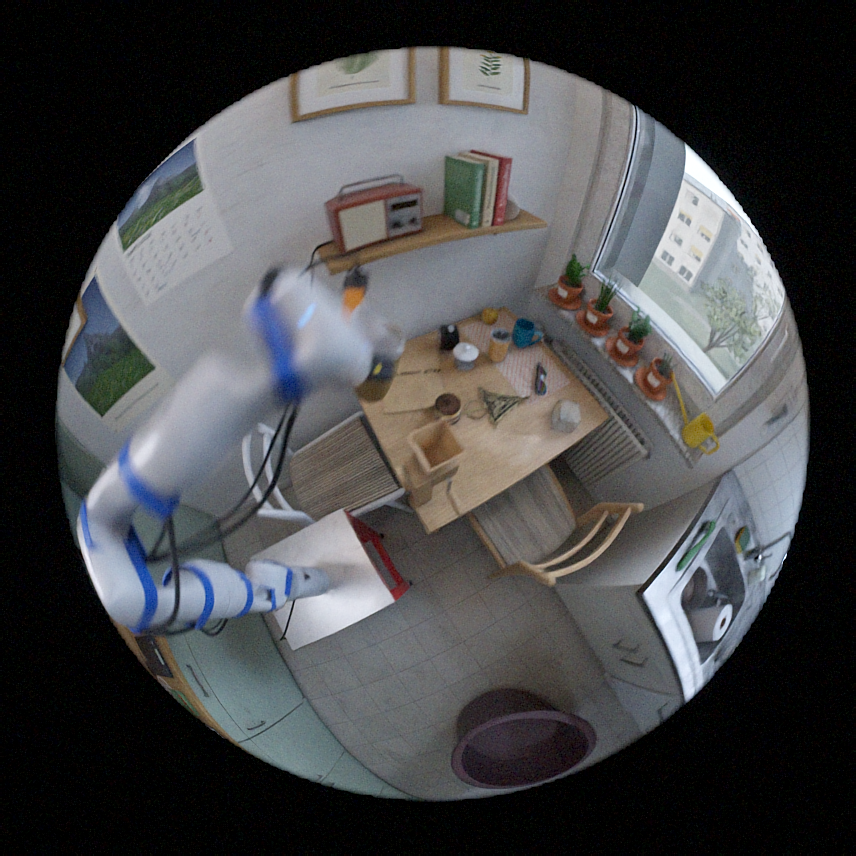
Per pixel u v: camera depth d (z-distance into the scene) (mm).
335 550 775
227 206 419
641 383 833
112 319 377
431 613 1260
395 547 1430
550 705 853
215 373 154
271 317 164
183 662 429
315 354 177
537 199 823
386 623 1229
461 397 1000
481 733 876
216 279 552
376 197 513
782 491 369
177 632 167
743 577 458
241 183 393
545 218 919
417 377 1037
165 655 362
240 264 565
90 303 261
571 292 956
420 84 335
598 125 448
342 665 1097
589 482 1347
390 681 1065
